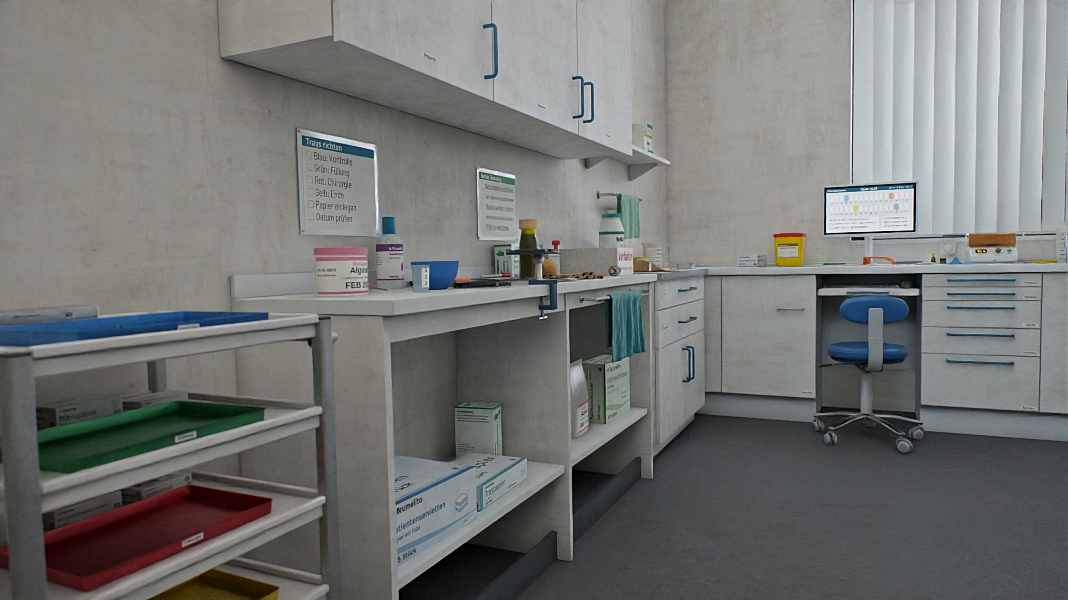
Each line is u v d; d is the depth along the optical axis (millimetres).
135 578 818
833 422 3906
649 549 2260
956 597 1906
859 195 4033
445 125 2251
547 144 2666
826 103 4214
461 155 2339
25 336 822
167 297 1369
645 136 3754
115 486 799
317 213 1729
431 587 2028
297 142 1668
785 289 3877
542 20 2141
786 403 3970
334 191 1783
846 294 3750
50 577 835
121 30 1281
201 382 1439
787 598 1920
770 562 2146
